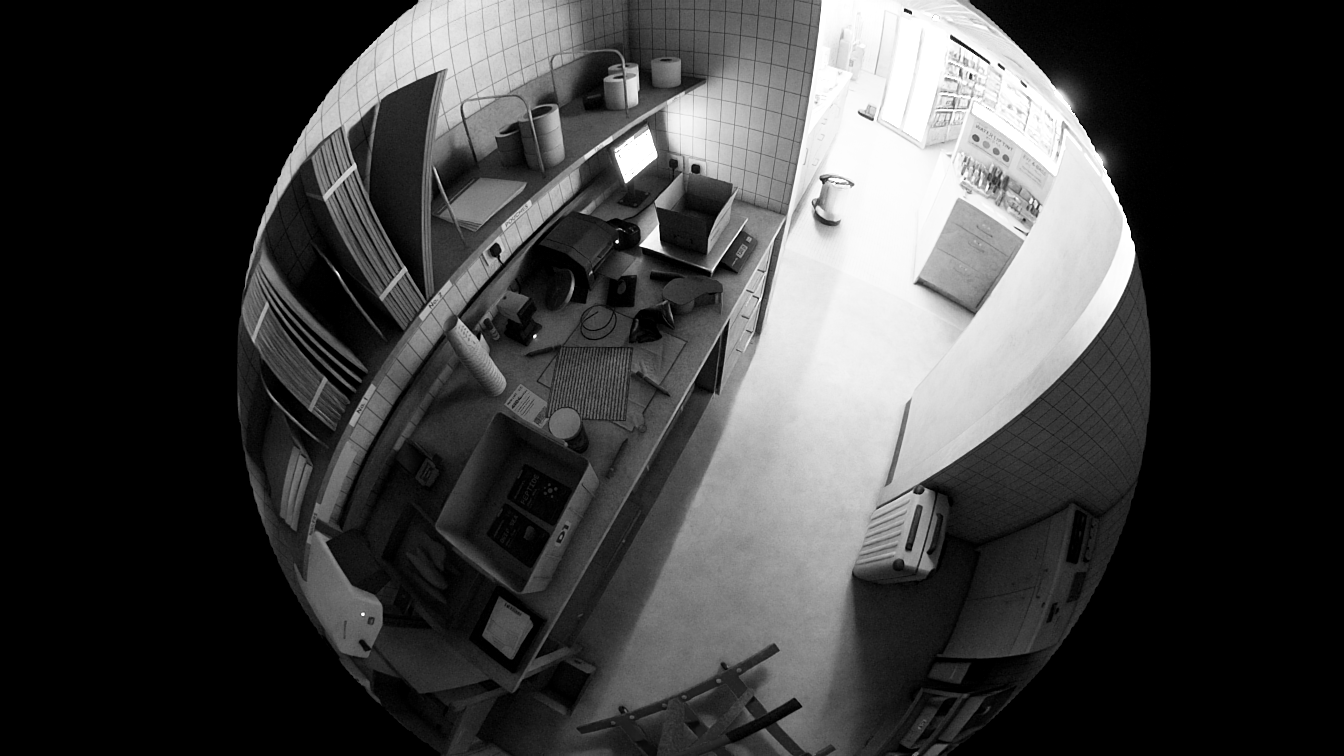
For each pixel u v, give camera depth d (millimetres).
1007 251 1901
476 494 933
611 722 1167
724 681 1316
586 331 1277
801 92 1107
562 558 922
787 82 1096
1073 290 644
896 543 1310
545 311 1322
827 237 2853
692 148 1537
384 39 255
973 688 1004
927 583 1603
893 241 2886
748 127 1337
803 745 1150
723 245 1411
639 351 1240
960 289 2396
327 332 466
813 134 2344
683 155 1589
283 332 306
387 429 910
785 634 1535
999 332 1166
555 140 794
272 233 291
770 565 1720
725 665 1406
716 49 1080
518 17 651
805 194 3141
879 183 3355
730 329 1595
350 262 464
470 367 1001
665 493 1904
